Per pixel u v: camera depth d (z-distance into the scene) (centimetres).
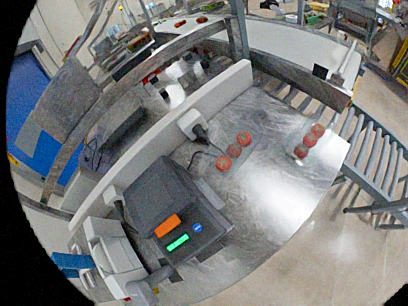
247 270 23.4
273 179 39.4
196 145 50.2
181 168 39.4
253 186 39.1
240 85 58.4
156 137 40.5
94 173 37.5
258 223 32.2
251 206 35.6
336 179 74.5
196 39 43.5
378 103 133.0
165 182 28.2
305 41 67.3
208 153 46.9
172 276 21.4
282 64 52.5
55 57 116.1
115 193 30.8
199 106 48.1
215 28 45.7
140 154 38.3
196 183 39.0
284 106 54.7
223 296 49.3
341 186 93.5
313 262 60.0
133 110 59.2
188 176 39.1
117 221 30.4
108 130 54.7
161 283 18.8
